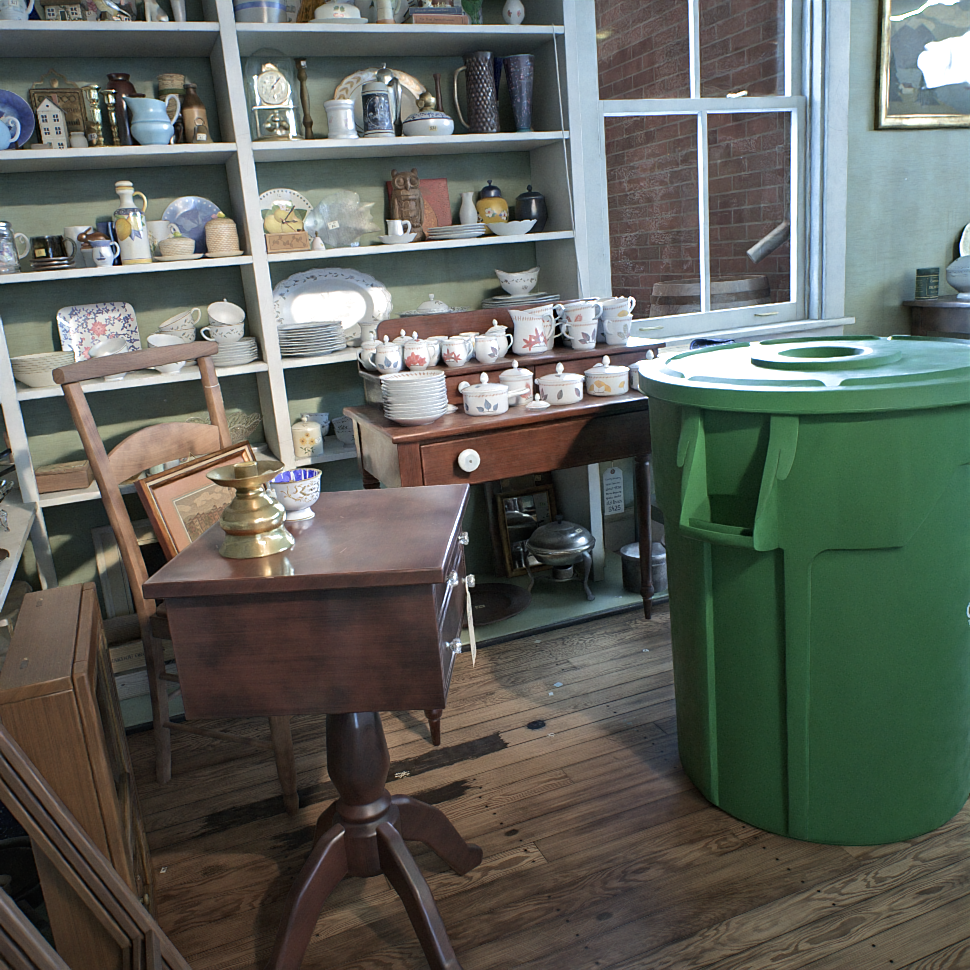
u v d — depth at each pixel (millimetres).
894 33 3291
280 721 1809
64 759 1200
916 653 1526
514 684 2354
